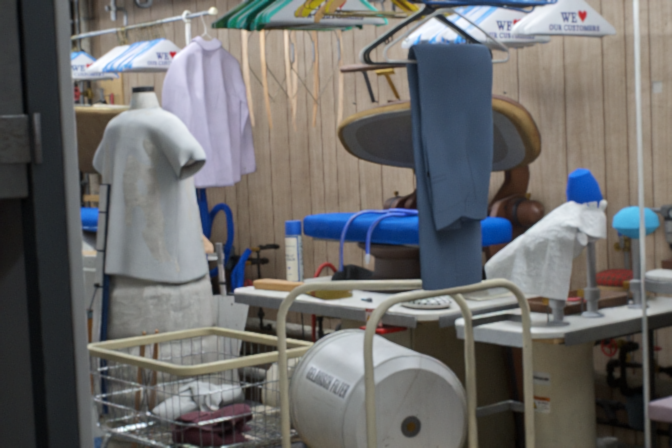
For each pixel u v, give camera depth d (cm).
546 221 374.1
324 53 569.6
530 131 420.9
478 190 306.9
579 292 384.9
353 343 361.6
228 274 644.3
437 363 343.6
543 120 471.4
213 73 565.8
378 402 334.9
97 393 495.4
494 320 347.6
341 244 451.2
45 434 153.5
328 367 355.5
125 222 491.4
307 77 580.6
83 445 155.9
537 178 476.0
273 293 456.9
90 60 655.9
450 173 301.7
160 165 489.4
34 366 154.4
